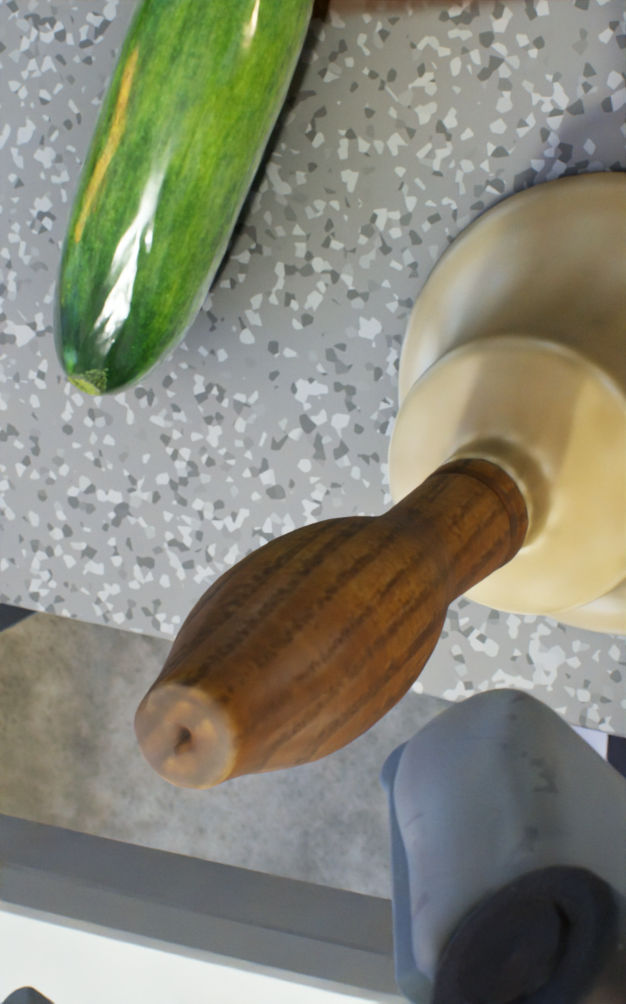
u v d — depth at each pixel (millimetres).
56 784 1598
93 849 434
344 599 238
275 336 387
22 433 419
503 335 312
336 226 376
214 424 398
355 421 384
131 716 1549
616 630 364
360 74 367
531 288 333
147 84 351
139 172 356
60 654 1565
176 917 401
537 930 111
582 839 121
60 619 1556
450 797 126
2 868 422
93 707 1563
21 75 398
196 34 345
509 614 380
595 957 107
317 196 376
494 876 119
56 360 411
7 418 420
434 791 127
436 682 390
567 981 107
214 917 401
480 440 305
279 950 388
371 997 373
